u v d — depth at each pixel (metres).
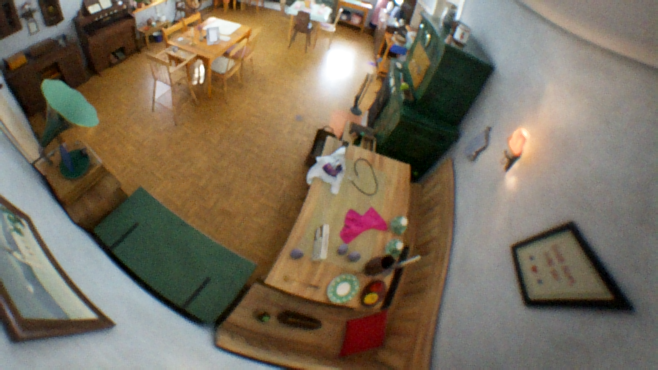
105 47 3.517
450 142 1.071
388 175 1.163
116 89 3.191
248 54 3.162
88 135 2.387
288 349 0.344
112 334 0.163
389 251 0.673
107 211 1.235
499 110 0.536
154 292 0.853
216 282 0.839
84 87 3.198
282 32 4.951
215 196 1.840
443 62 1.053
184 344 0.276
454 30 1.121
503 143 0.388
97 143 2.299
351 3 4.835
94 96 3.026
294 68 3.693
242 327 0.576
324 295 0.574
